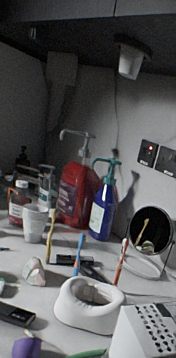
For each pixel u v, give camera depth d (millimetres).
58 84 1233
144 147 901
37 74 1216
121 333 452
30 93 1232
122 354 443
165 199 878
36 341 437
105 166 1071
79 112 1147
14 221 852
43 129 1350
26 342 424
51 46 955
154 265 935
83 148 941
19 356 409
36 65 1197
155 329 425
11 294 572
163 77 822
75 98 1154
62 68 1019
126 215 1021
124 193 1013
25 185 818
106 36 642
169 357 384
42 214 766
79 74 1113
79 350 493
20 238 808
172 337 420
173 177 834
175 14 372
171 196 859
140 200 958
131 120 939
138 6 412
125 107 952
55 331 517
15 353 413
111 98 996
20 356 409
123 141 981
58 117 1268
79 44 799
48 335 502
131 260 896
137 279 805
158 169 870
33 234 785
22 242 790
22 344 421
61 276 693
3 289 578
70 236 934
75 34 712
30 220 757
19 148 1311
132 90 918
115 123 998
